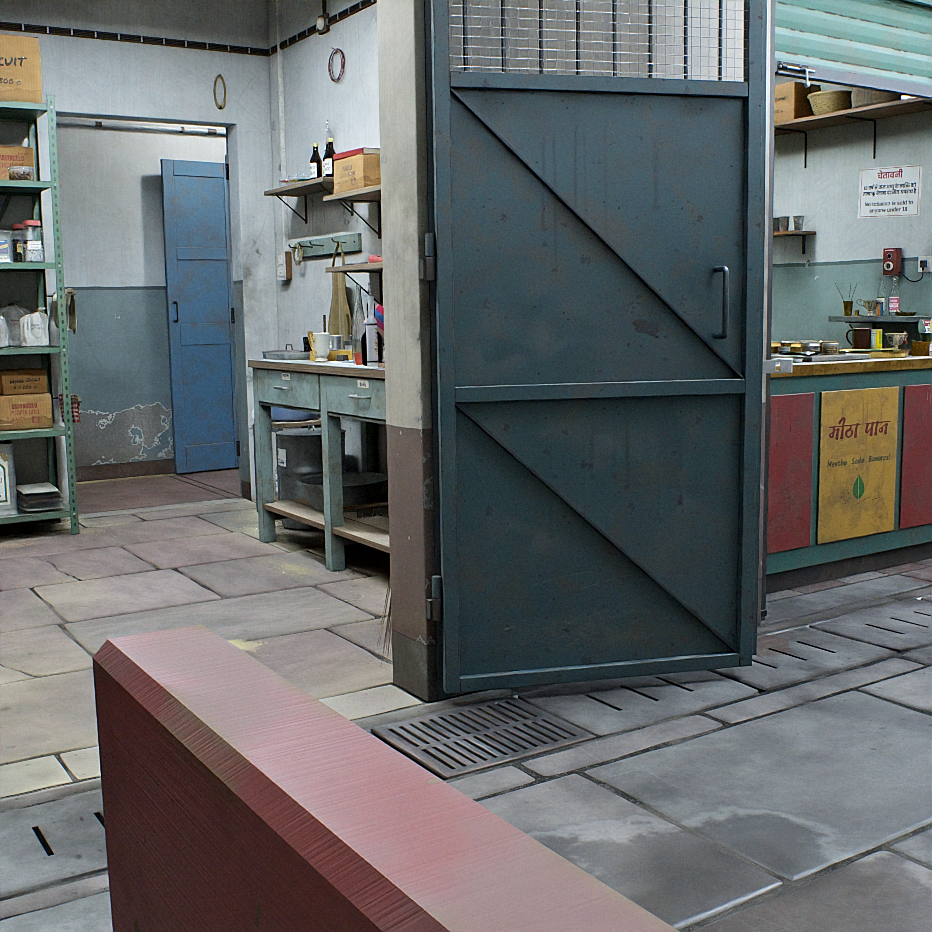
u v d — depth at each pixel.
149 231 7.384
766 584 4.197
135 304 7.387
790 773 2.584
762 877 2.107
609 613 3.158
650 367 3.090
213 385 7.643
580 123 2.959
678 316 3.083
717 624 3.237
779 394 4.097
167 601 4.229
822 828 2.304
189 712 0.169
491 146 2.916
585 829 2.323
